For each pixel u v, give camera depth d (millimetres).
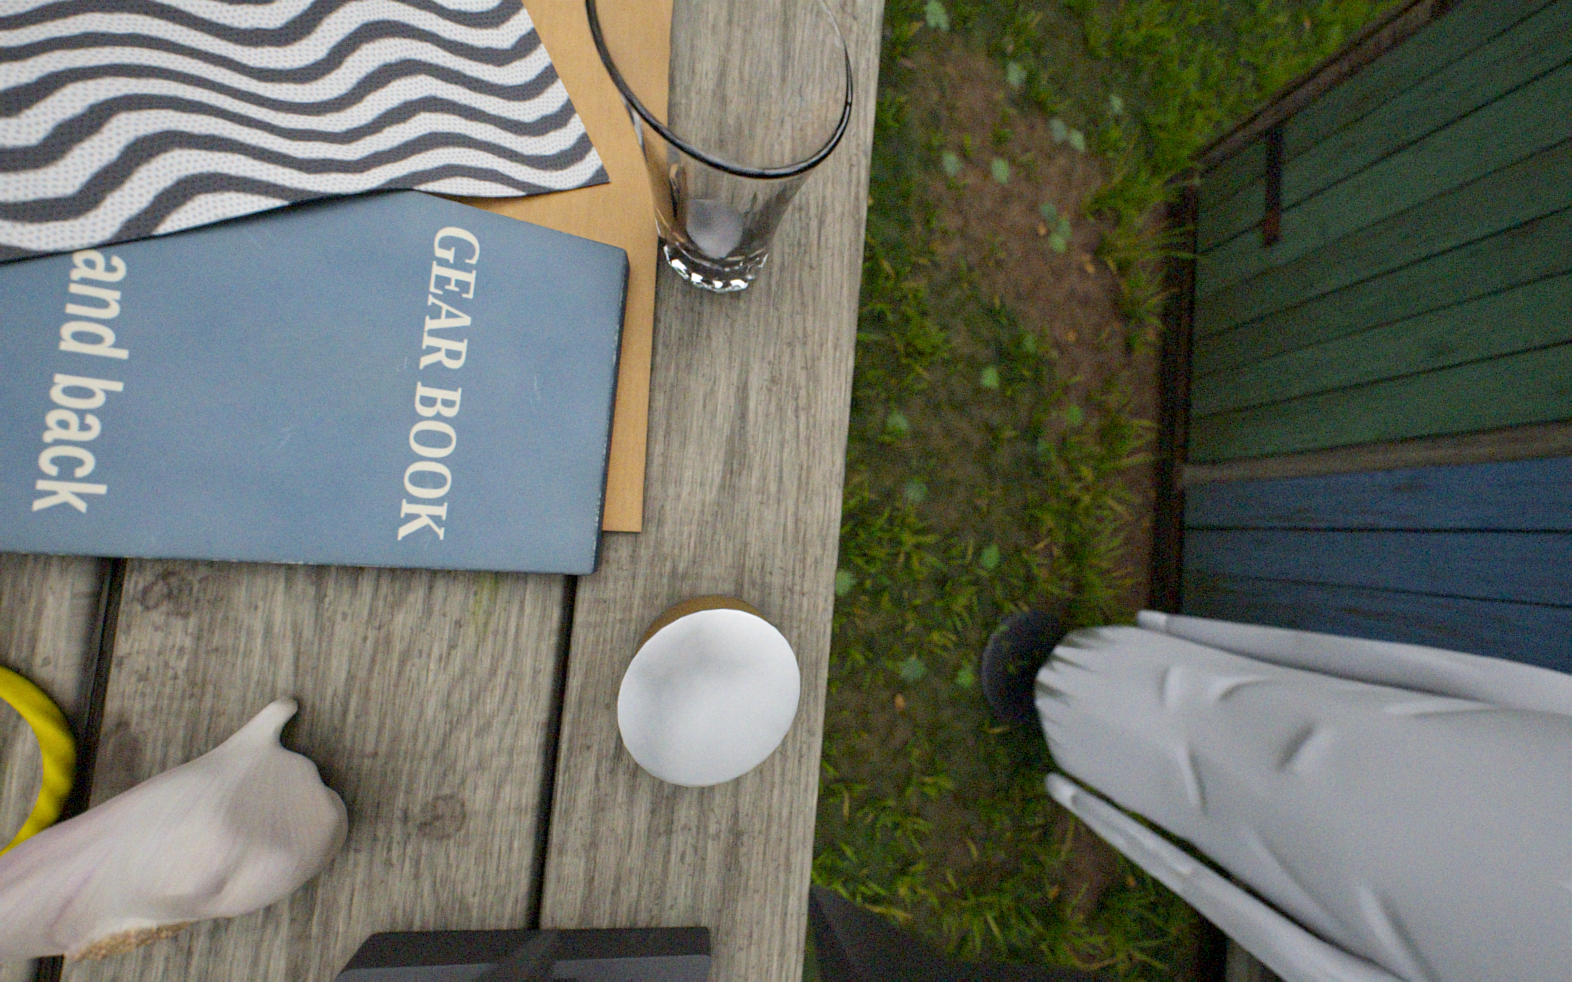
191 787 130
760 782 226
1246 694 712
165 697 154
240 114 151
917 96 1125
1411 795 515
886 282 1052
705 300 220
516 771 190
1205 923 1474
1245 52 1602
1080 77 1330
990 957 1163
